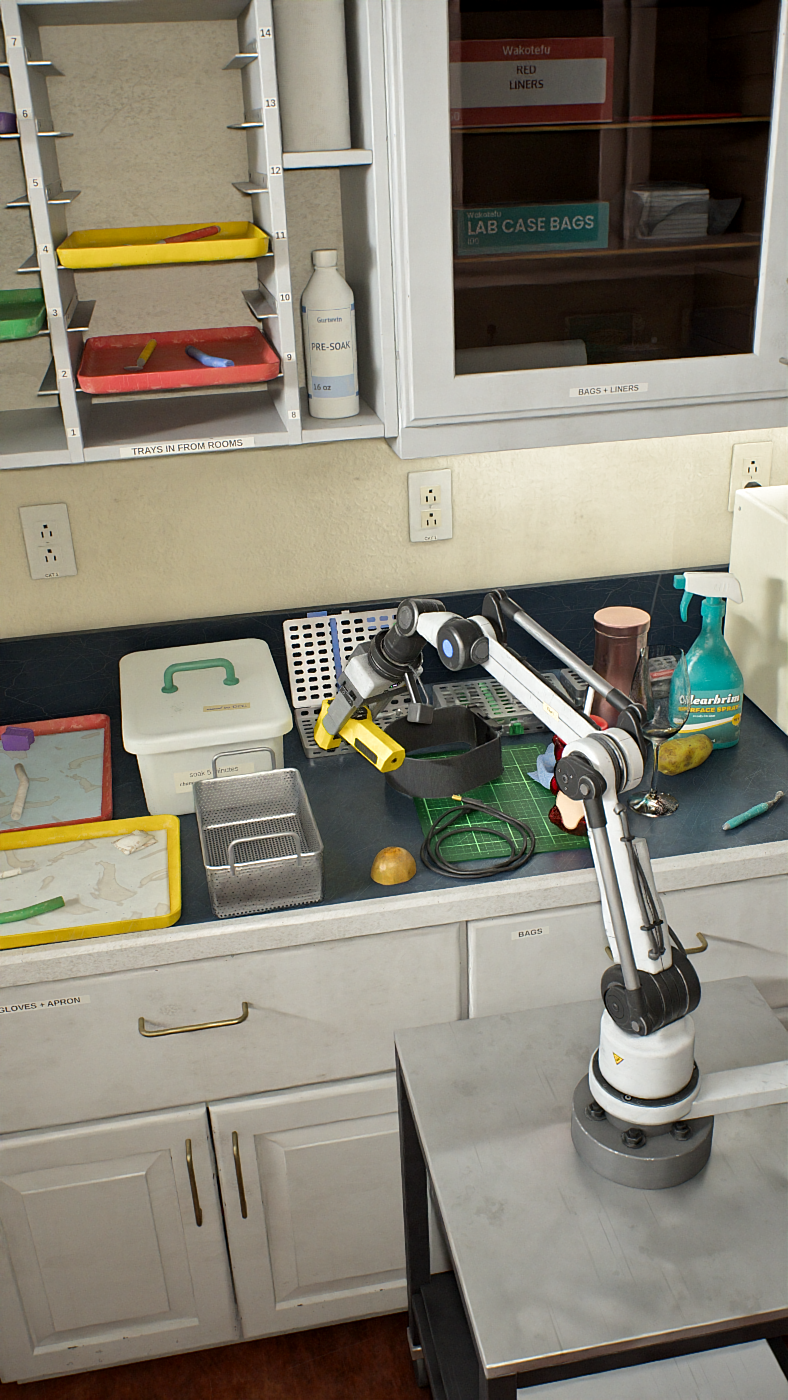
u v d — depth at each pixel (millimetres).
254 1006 1526
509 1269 1229
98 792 1758
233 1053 1551
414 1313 1728
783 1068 1348
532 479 1966
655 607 2084
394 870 1517
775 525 1777
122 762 1849
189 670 1759
